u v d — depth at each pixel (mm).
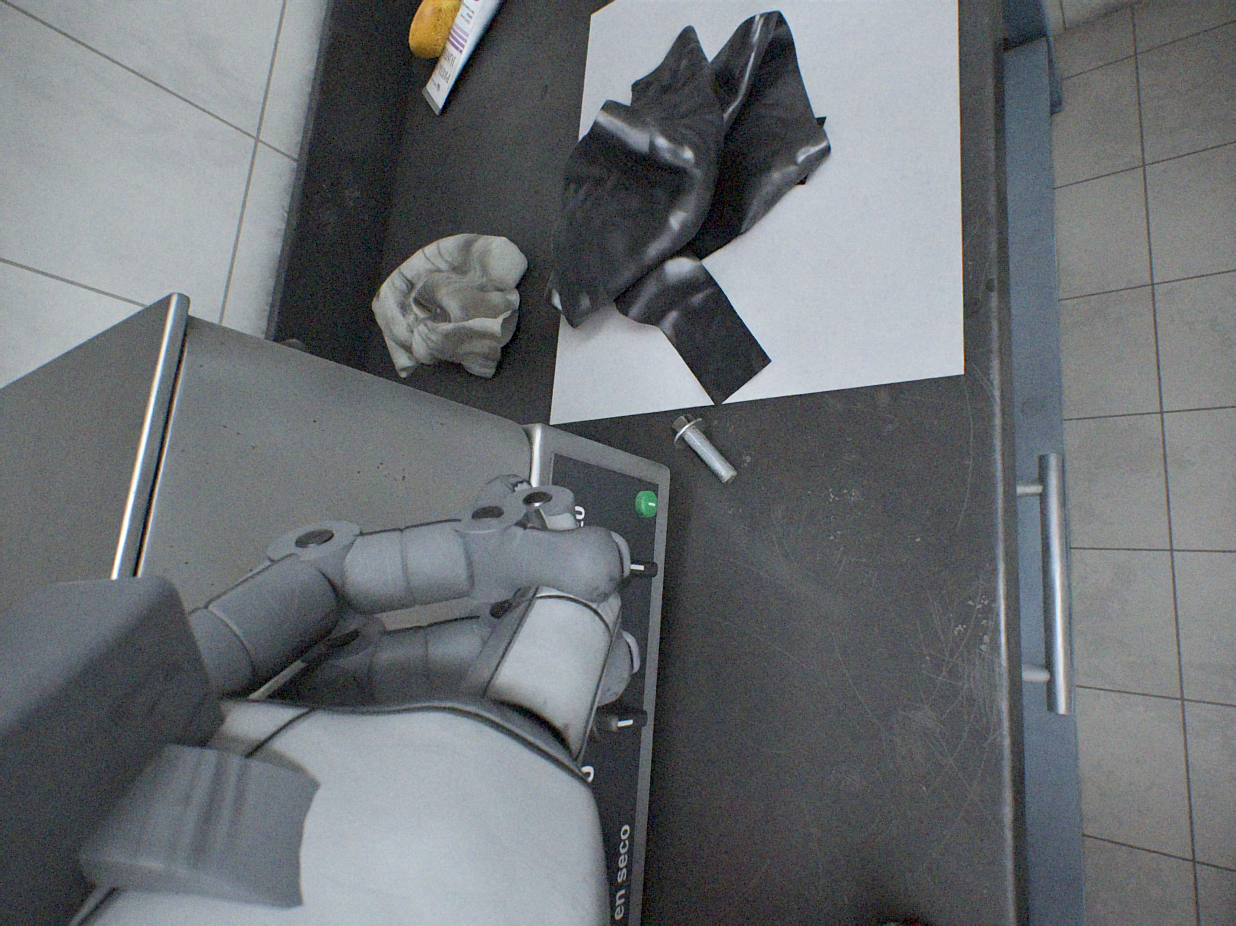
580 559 124
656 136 409
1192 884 868
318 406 251
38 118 535
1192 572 927
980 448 337
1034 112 1001
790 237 428
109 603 63
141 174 588
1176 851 883
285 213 686
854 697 351
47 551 246
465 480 303
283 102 691
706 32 509
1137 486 983
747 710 386
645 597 400
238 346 233
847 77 425
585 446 368
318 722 75
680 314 465
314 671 131
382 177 757
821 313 405
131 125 584
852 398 383
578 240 468
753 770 377
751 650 391
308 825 63
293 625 118
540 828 72
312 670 131
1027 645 877
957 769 316
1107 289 1054
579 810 78
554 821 74
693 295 456
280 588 119
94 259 559
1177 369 981
